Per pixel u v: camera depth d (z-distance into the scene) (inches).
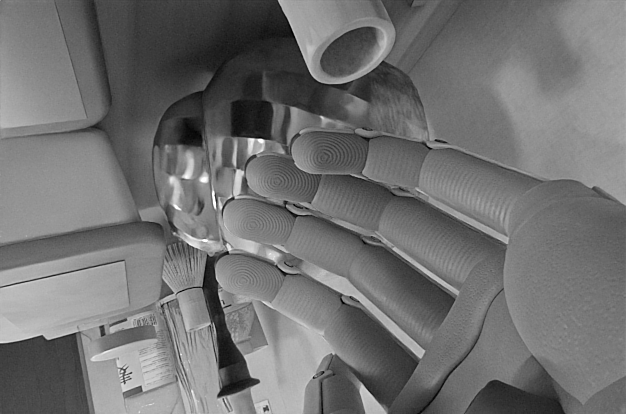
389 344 5.02
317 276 8.79
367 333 5.20
